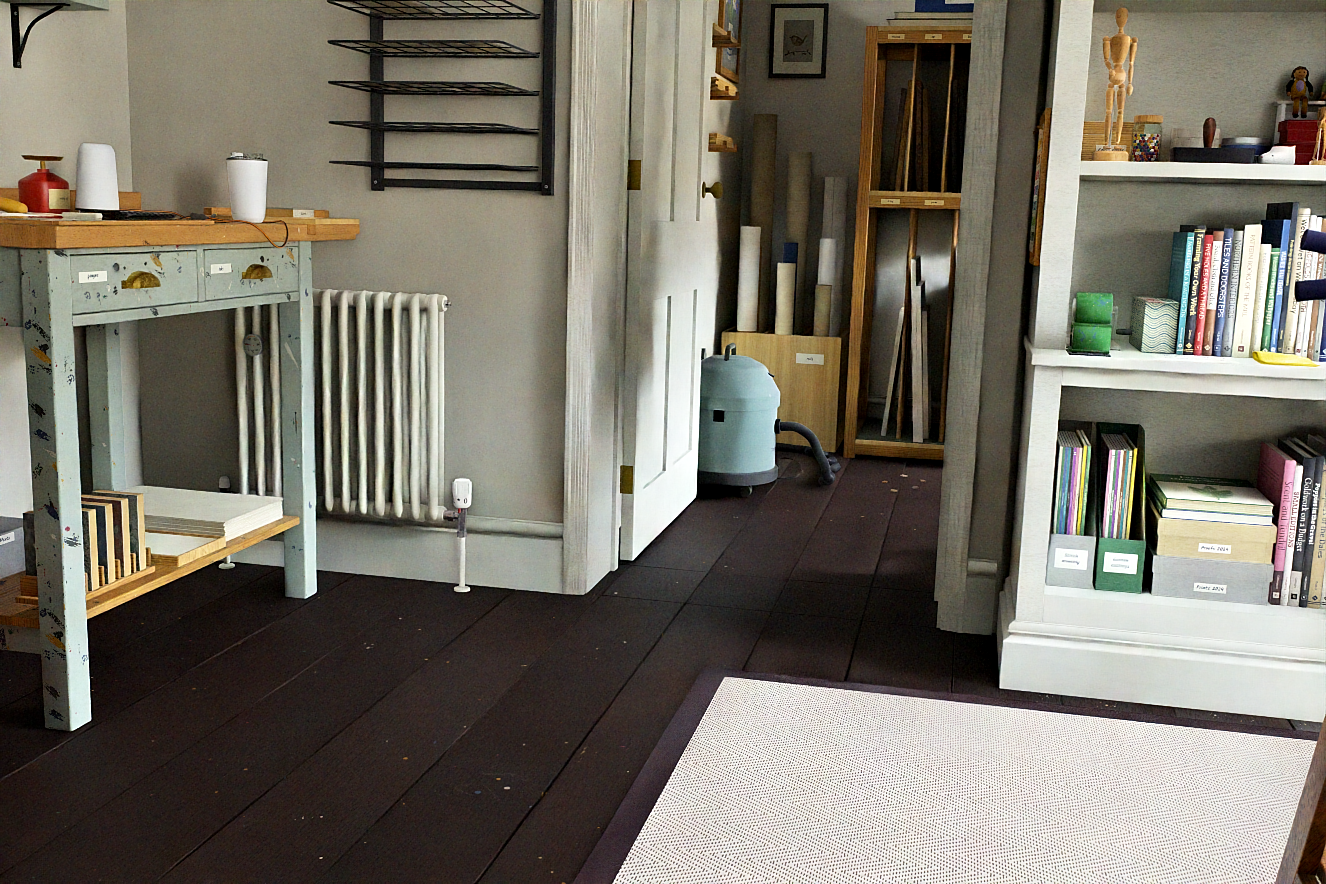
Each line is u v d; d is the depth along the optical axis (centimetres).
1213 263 256.0
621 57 320.3
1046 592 263.8
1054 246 260.4
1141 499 271.6
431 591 319.9
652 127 338.6
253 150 323.4
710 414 428.3
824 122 554.0
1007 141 282.9
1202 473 289.9
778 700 253.6
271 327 318.8
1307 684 251.6
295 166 321.5
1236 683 254.5
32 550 237.0
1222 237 255.0
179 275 252.7
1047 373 255.4
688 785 214.9
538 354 314.9
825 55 547.3
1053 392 255.7
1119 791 217.5
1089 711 252.6
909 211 551.9
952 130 505.7
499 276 314.0
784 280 521.6
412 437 315.0
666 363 377.1
